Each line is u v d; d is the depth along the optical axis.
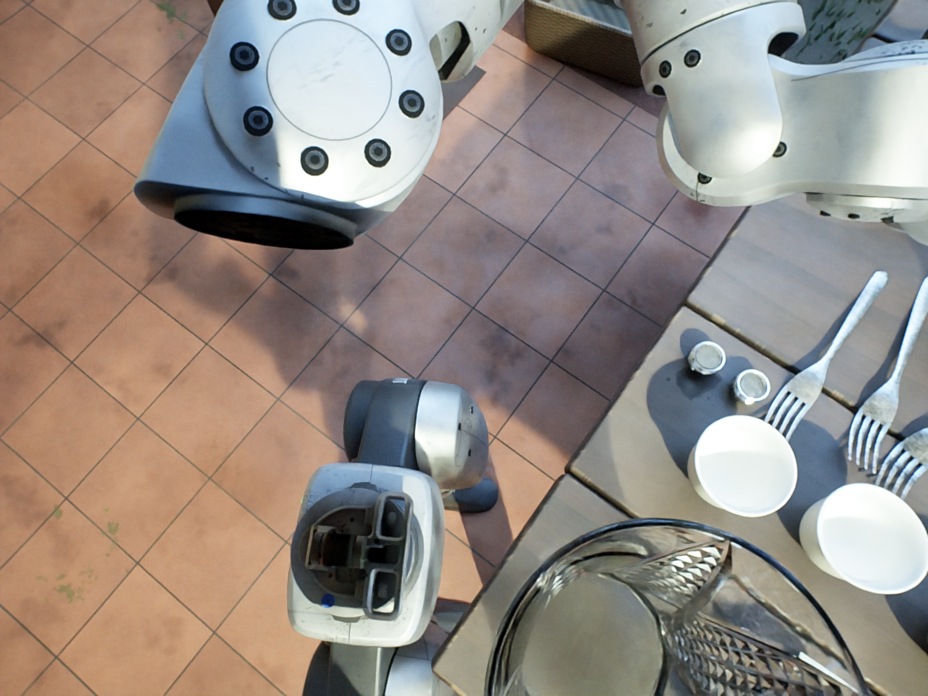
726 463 0.497
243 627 1.171
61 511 1.241
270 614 1.177
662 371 0.530
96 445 1.281
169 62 1.585
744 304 0.548
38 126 1.529
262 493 1.247
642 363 0.534
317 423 1.289
